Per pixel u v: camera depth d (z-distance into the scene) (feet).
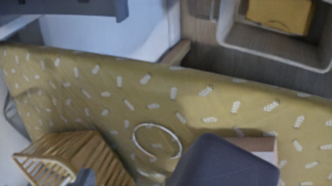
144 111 0.929
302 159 0.763
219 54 3.844
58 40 1.751
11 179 1.501
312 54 2.845
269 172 0.191
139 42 2.903
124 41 2.604
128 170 1.219
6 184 1.459
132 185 1.176
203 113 0.824
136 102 0.918
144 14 2.851
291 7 2.803
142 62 0.853
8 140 1.445
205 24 3.650
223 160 0.189
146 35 3.020
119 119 1.014
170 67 0.820
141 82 0.854
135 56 2.893
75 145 1.278
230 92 0.739
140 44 2.936
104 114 1.036
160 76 0.812
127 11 0.724
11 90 1.288
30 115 1.344
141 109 0.929
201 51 3.941
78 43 1.967
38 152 1.059
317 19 2.875
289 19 2.894
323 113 0.643
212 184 0.179
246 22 3.350
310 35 3.044
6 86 1.364
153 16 3.069
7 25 1.039
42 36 1.279
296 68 3.428
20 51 1.049
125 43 2.632
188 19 3.711
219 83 0.750
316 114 0.653
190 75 0.784
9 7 0.908
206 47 3.865
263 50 2.857
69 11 0.798
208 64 4.025
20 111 1.380
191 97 0.806
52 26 1.658
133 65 0.848
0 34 1.014
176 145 0.967
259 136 0.784
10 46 1.082
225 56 3.821
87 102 1.038
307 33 2.893
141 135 1.016
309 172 0.780
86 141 1.007
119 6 0.680
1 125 1.375
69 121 1.186
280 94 0.692
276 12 2.917
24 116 1.391
